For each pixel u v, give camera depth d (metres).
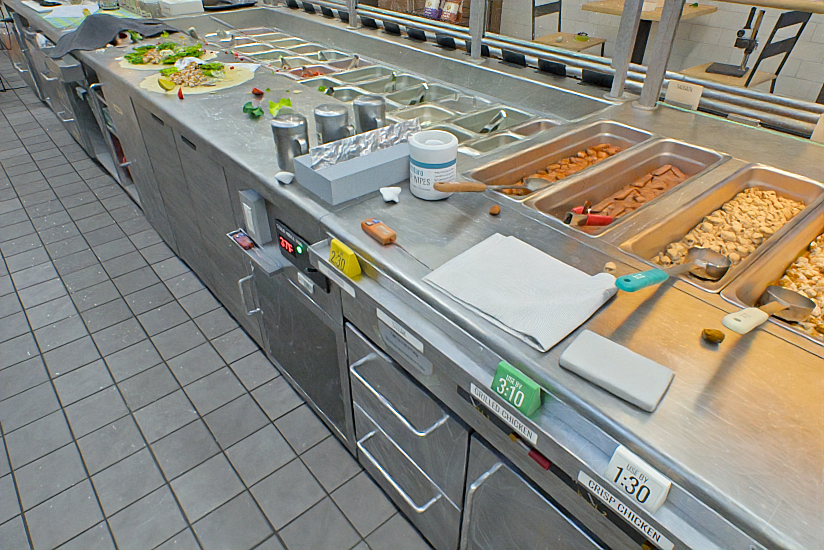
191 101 1.440
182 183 1.646
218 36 2.526
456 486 0.968
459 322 0.706
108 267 2.258
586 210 1.067
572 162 1.251
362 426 1.231
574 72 1.670
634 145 1.285
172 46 1.875
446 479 0.990
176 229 1.968
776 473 0.512
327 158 0.993
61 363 1.793
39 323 1.962
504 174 1.136
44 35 2.578
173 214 1.910
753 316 0.618
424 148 0.913
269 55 2.279
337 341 1.151
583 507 0.700
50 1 2.732
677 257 0.904
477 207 0.951
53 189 2.860
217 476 1.445
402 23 2.319
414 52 1.970
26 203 2.727
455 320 0.711
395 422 1.072
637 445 0.544
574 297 0.721
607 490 0.538
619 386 0.583
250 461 1.484
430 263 0.805
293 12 2.564
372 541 1.300
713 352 0.649
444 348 0.710
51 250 2.365
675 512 0.521
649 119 1.335
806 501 0.489
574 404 0.592
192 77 1.589
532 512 0.800
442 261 0.810
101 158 2.898
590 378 0.604
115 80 1.676
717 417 0.567
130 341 1.883
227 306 1.815
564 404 0.599
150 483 1.428
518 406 0.614
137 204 2.724
